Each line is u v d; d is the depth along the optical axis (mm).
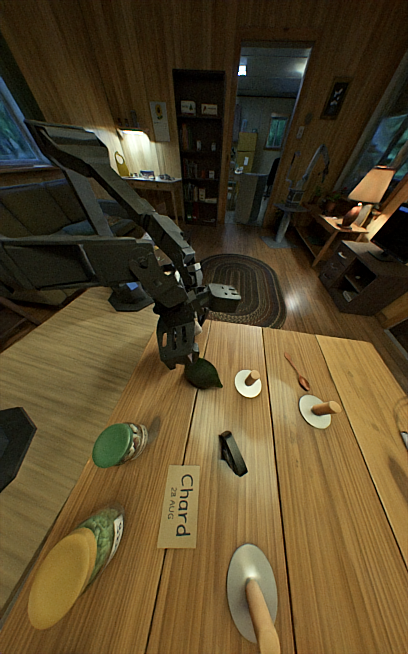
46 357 436
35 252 110
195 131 2425
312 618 180
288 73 3317
